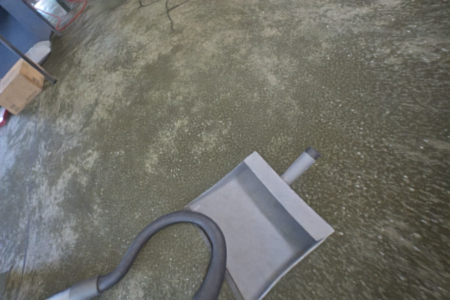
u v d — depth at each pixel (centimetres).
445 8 45.5
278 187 37.1
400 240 31.5
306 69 53.5
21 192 97.2
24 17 200.7
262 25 72.5
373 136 37.7
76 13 219.6
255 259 36.7
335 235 33.6
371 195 34.1
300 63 55.7
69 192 79.1
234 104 62.6
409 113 37.7
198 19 96.3
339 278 31.8
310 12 62.3
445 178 33.0
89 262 55.9
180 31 98.6
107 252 55.2
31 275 64.4
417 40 43.8
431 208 32.0
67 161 90.9
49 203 81.4
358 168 36.3
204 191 52.5
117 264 51.4
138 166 69.4
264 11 75.6
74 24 199.1
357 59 46.6
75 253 60.3
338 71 47.6
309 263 33.4
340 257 32.5
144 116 81.1
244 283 35.8
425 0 47.9
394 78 41.4
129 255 48.6
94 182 75.4
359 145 37.9
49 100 135.6
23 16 199.8
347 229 33.4
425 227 31.5
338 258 32.5
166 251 47.3
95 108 101.4
